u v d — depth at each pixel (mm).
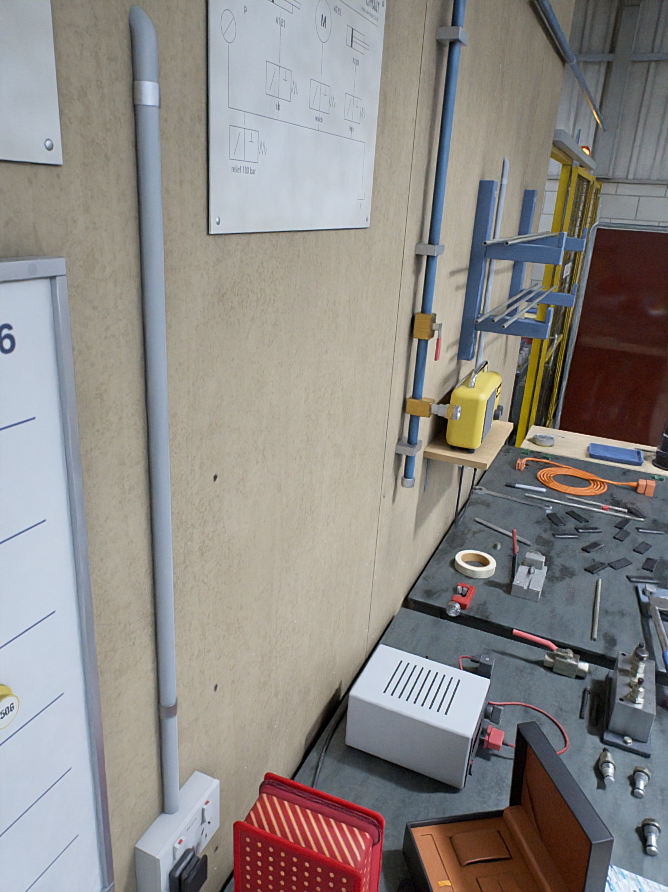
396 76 990
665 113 5547
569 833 892
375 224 1029
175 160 574
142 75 506
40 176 451
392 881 981
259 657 945
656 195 5762
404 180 1110
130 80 508
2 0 396
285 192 747
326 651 1219
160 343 581
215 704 847
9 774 515
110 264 527
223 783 917
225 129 622
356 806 738
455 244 1498
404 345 1292
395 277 1165
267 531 888
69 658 552
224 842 960
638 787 1150
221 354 700
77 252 493
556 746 1246
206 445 708
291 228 776
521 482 2433
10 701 481
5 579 473
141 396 594
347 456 1118
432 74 1135
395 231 1118
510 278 2260
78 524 522
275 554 927
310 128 771
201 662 792
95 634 600
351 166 895
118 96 500
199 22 567
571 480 2480
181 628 734
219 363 700
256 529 857
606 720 1301
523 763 1009
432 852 972
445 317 1545
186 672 763
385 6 895
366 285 1045
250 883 737
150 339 577
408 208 1156
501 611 1651
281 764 1116
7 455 454
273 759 1077
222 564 792
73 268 493
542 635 1568
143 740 708
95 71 476
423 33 1058
